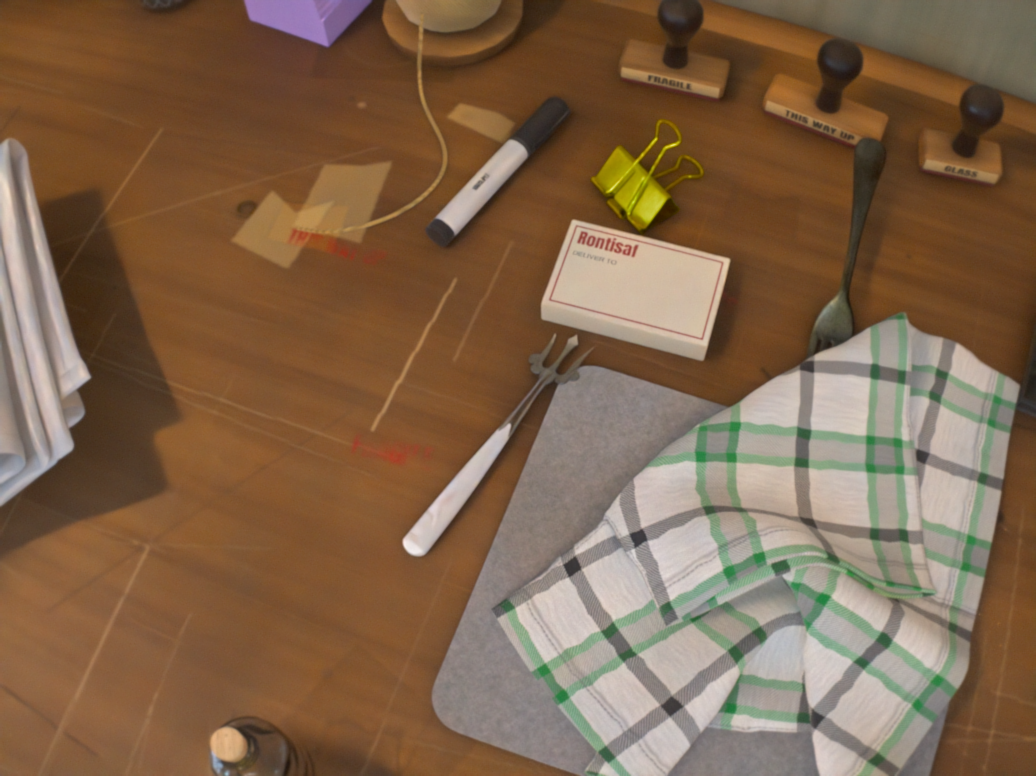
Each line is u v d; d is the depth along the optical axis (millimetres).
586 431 621
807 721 534
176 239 694
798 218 696
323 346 655
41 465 546
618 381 636
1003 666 551
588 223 695
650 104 742
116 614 573
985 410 622
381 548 593
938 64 758
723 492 587
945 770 525
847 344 621
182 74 768
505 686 552
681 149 723
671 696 526
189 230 698
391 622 573
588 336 655
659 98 746
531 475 608
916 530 580
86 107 756
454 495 599
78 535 596
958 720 538
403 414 632
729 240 688
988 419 619
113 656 562
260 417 632
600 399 630
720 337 654
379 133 734
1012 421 623
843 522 582
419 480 613
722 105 743
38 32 802
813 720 523
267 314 666
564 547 588
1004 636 560
